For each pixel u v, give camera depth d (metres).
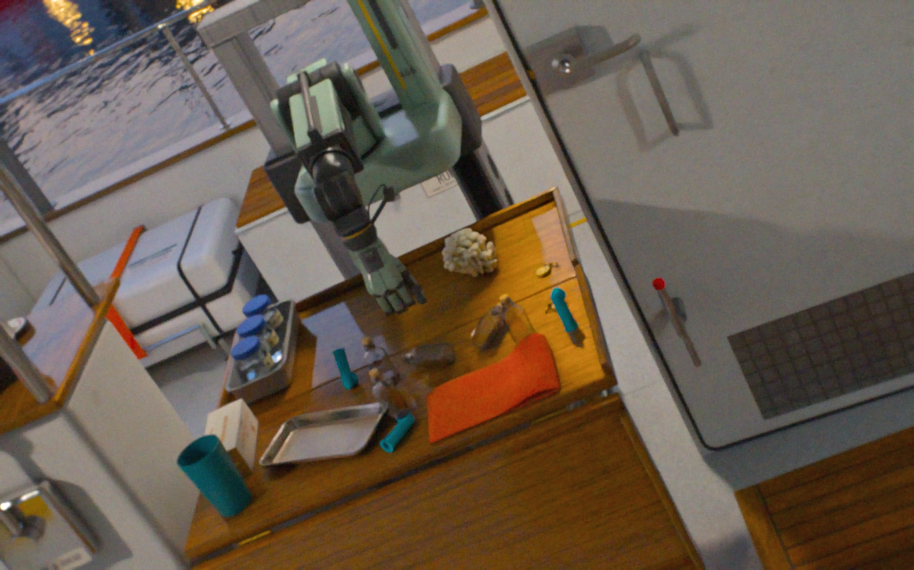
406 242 4.107
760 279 2.493
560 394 1.854
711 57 2.264
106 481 1.921
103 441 1.922
